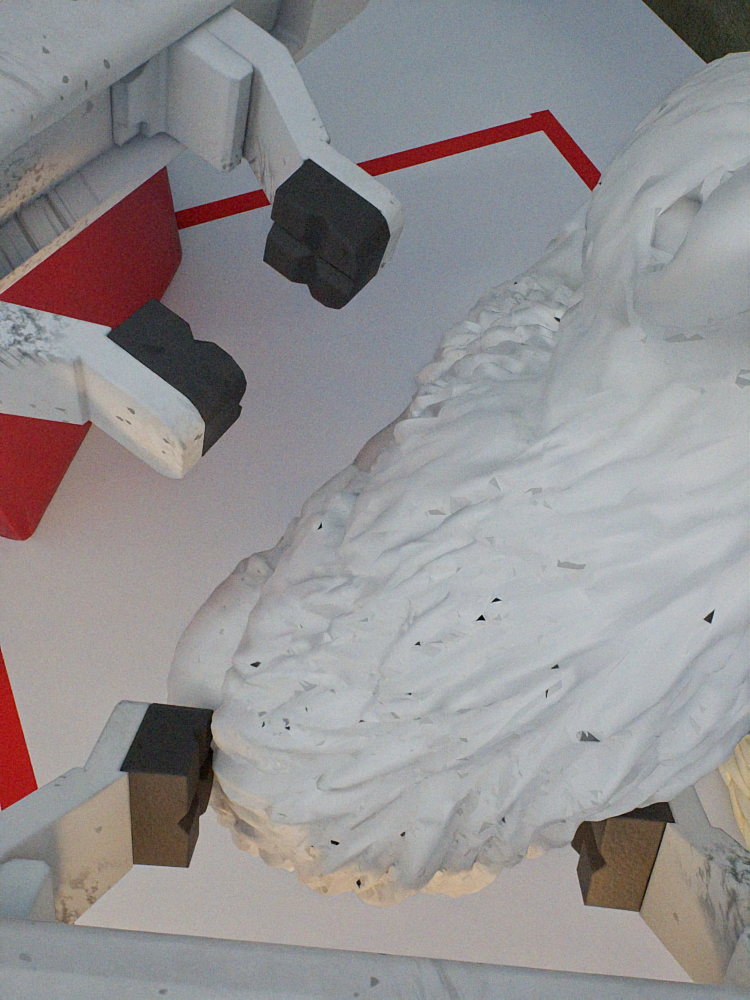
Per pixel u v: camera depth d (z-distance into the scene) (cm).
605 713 7.4
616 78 83.7
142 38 13.1
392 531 9.5
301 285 67.3
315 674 10.0
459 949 44.5
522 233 71.8
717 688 7.4
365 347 64.5
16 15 12.3
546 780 8.4
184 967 8.2
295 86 14.3
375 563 9.5
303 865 11.2
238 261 68.2
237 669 11.5
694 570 7.0
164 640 51.9
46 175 14.4
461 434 9.4
